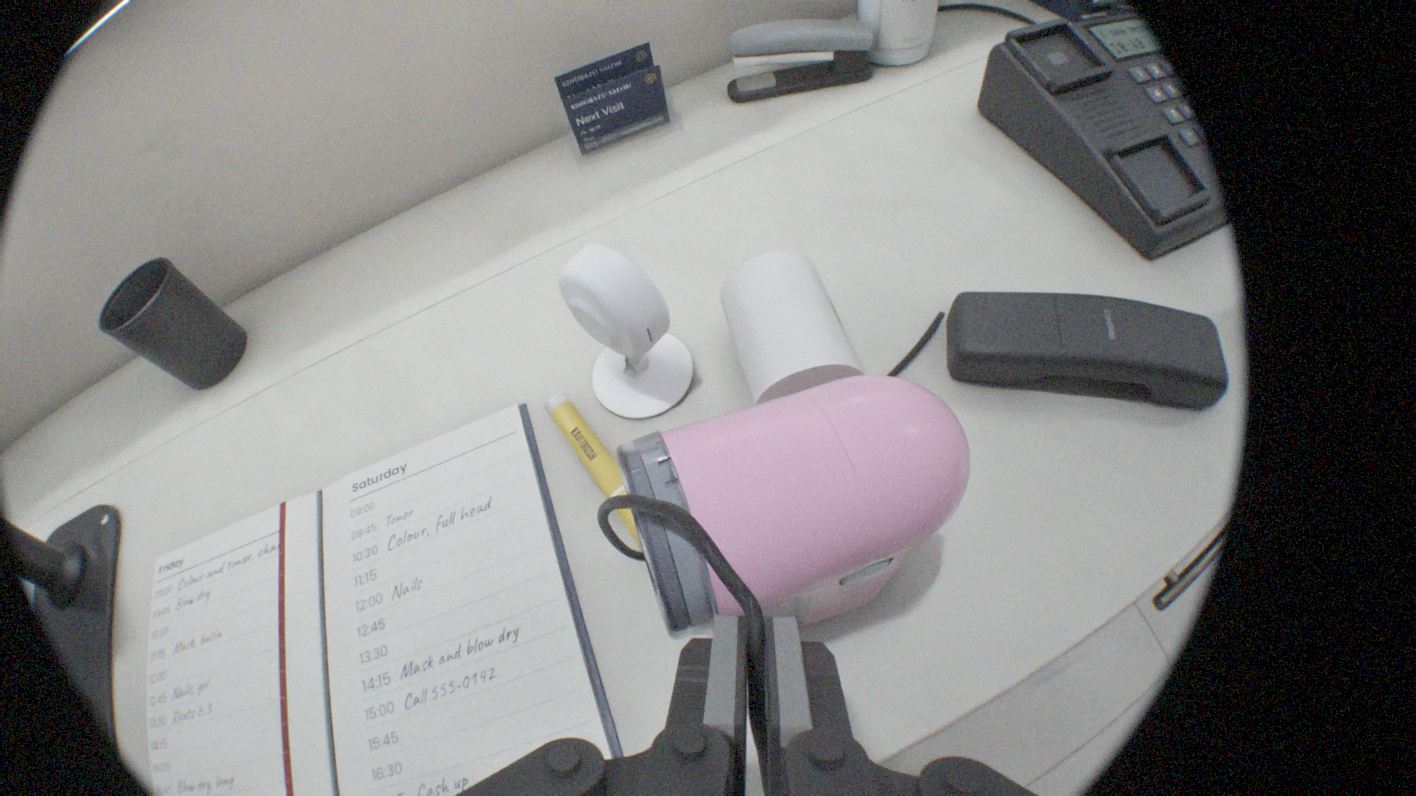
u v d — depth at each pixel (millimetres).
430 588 298
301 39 380
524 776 75
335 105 426
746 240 391
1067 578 230
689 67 515
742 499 149
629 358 331
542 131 512
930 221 360
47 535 415
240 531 351
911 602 245
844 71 456
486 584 292
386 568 310
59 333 459
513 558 296
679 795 70
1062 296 269
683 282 385
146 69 347
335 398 408
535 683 258
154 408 463
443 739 252
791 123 451
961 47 458
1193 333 240
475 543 306
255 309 500
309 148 443
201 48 355
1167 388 242
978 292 290
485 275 440
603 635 272
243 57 372
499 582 291
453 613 287
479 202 497
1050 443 265
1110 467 249
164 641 318
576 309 282
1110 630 768
